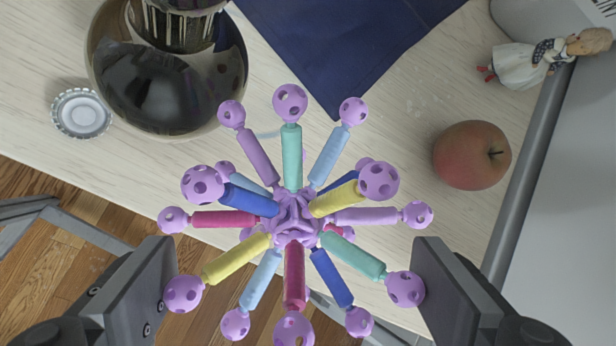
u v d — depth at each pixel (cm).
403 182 32.1
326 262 12.1
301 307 9.1
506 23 36.7
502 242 37.6
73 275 96.6
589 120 36.0
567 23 33.5
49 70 21.3
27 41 20.9
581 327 27.9
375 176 8.1
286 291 9.4
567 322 28.9
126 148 22.9
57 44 21.5
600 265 28.9
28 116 20.8
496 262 37.0
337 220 12.1
